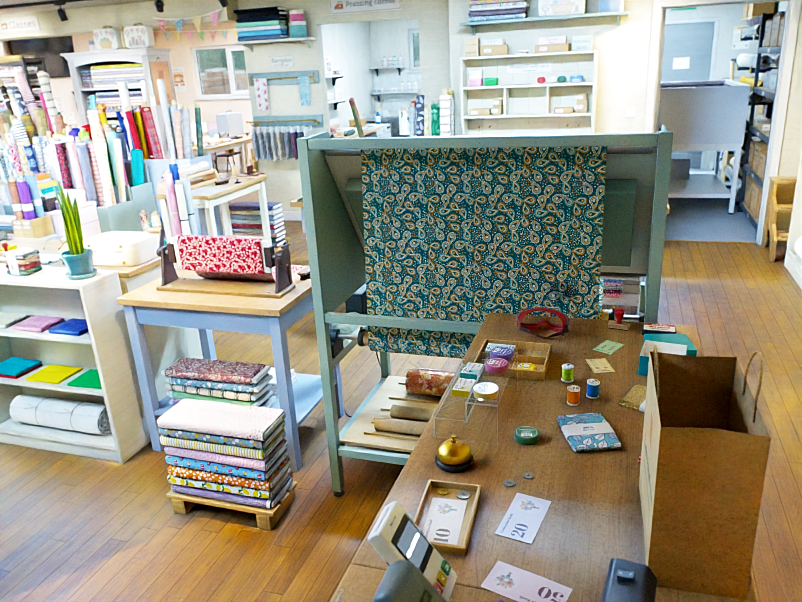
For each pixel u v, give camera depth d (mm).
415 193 2400
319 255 2491
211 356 3607
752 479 993
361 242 2911
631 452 1468
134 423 3224
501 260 2363
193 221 5194
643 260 2591
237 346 4437
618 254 2489
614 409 1647
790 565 2337
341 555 2501
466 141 2168
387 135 10042
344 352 2782
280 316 2781
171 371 3132
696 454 1010
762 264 5499
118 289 3067
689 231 6588
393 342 2580
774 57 6984
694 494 1031
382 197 2443
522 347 1992
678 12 9255
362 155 2426
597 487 1357
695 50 9358
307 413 3096
